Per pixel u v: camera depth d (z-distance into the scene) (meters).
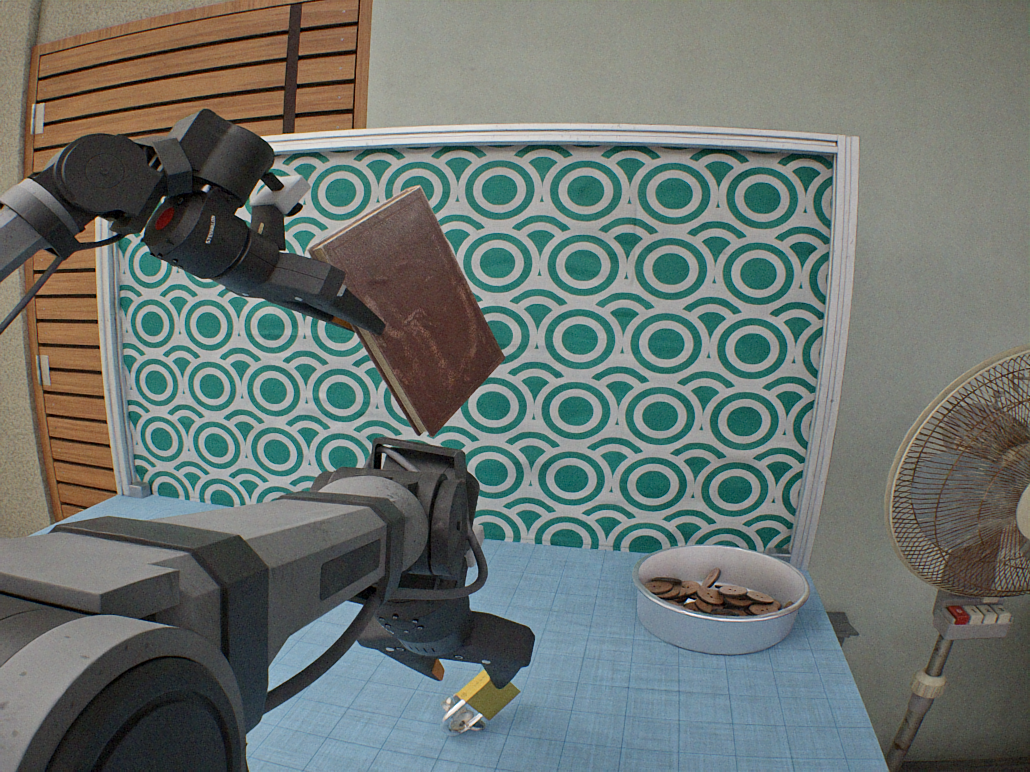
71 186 0.372
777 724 0.593
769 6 1.185
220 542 0.140
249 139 0.453
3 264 0.361
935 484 0.794
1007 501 0.760
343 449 1.090
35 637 0.071
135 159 0.396
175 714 0.079
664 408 0.968
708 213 0.895
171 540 0.134
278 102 1.476
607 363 0.971
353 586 0.216
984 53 1.101
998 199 1.168
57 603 0.093
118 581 0.100
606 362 0.971
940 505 0.852
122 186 0.394
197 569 0.128
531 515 1.047
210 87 1.503
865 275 1.270
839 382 0.878
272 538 0.168
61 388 1.804
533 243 0.955
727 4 1.203
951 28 1.105
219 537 0.144
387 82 1.391
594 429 0.996
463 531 0.366
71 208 0.390
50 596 0.093
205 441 1.147
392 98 1.397
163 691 0.077
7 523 1.970
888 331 1.283
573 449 1.010
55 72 1.591
